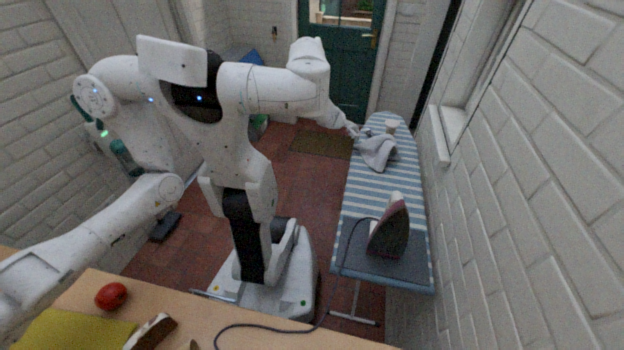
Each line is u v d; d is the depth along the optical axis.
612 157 0.338
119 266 1.652
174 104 0.551
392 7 2.024
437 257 0.878
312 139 2.814
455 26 1.122
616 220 0.320
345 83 2.762
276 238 1.427
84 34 1.295
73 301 0.694
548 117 0.466
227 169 0.687
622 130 0.331
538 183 0.462
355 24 3.594
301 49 0.561
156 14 1.703
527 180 0.492
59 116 1.184
